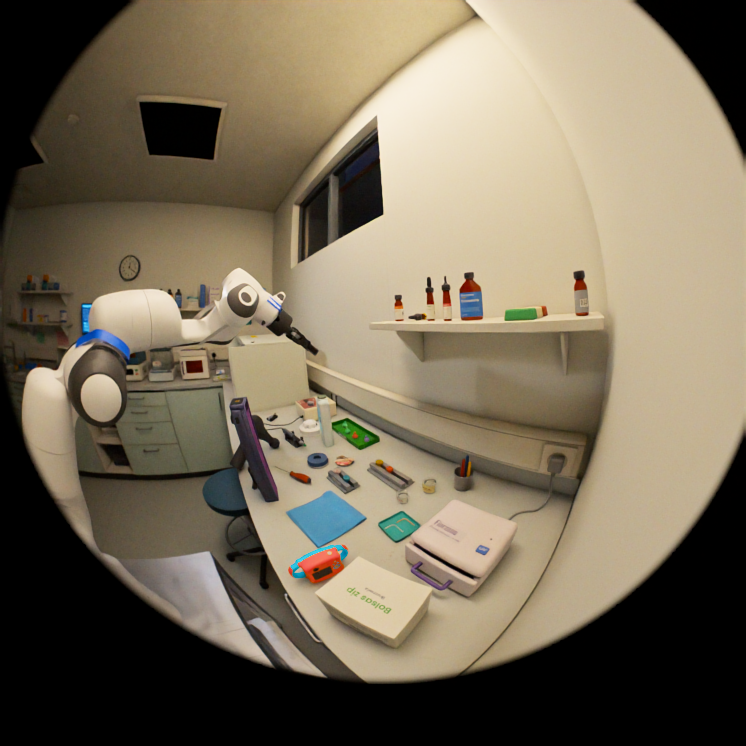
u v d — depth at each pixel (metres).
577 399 0.365
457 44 0.530
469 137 0.574
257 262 2.257
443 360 0.673
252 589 0.347
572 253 0.392
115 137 0.553
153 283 1.498
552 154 0.395
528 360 0.472
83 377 0.101
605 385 0.302
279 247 2.139
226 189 1.714
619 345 0.195
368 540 0.312
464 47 0.511
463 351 0.620
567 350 0.382
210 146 1.076
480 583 0.148
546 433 0.387
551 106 0.324
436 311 0.698
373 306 0.941
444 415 0.602
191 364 1.382
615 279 0.214
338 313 1.167
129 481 0.657
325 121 1.163
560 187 0.396
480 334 0.580
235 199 1.934
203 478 1.151
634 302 0.123
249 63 0.603
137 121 0.574
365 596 0.123
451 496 0.440
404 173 0.798
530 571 0.146
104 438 0.654
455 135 0.612
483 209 0.566
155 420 1.005
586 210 0.355
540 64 0.163
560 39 0.055
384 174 0.888
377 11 0.449
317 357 1.389
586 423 0.335
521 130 0.445
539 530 0.241
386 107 0.876
